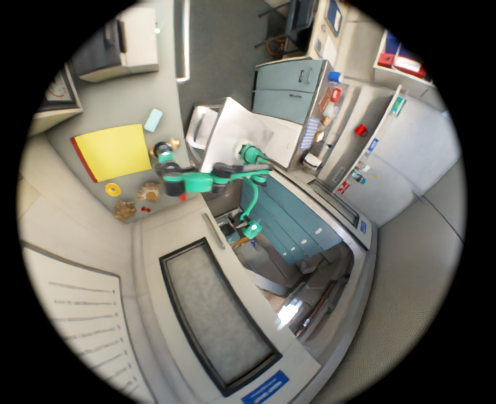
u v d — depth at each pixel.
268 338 0.247
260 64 0.684
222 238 0.552
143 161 0.357
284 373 0.138
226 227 2.588
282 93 0.716
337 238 0.803
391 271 0.286
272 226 1.708
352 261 0.898
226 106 0.408
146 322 0.236
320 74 0.400
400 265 0.250
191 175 0.197
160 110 0.278
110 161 0.258
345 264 0.939
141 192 0.403
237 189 2.229
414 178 0.318
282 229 1.511
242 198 2.289
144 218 0.557
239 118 0.489
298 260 1.407
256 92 0.921
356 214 0.808
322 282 1.080
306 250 1.212
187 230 0.555
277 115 0.885
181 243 0.499
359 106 0.468
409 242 0.265
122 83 0.136
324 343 0.220
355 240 0.638
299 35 0.318
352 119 0.572
